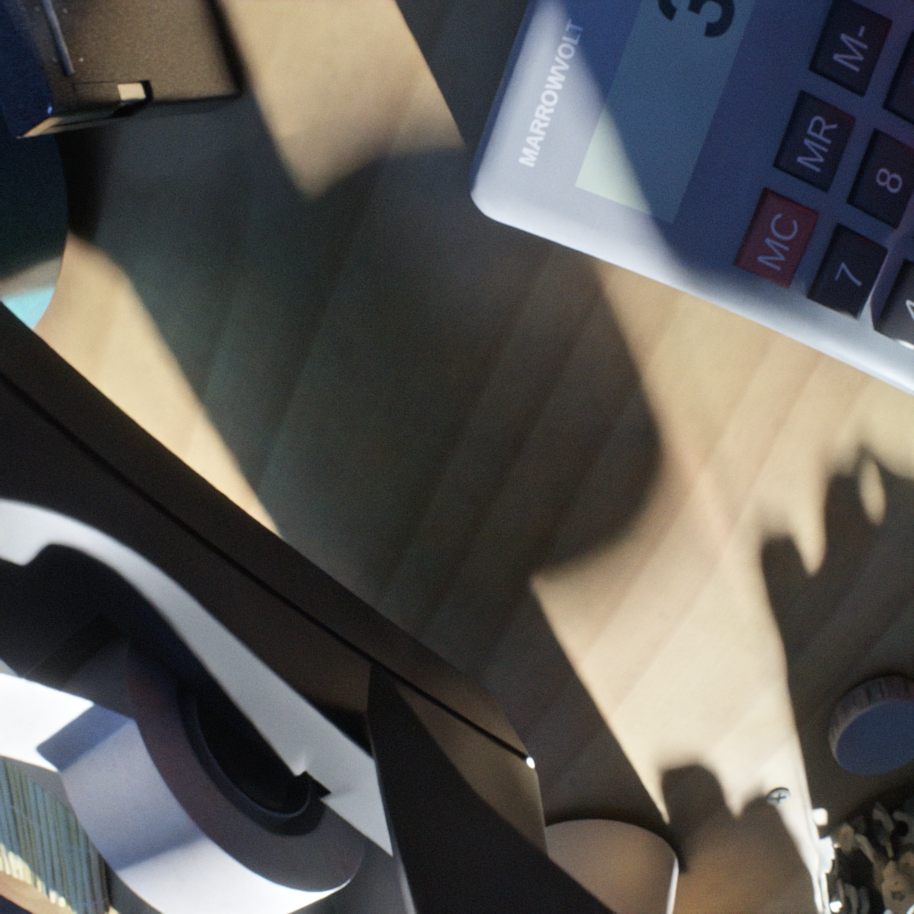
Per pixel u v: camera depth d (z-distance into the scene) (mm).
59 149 173
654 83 138
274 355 197
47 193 170
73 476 96
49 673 120
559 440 191
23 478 88
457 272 180
